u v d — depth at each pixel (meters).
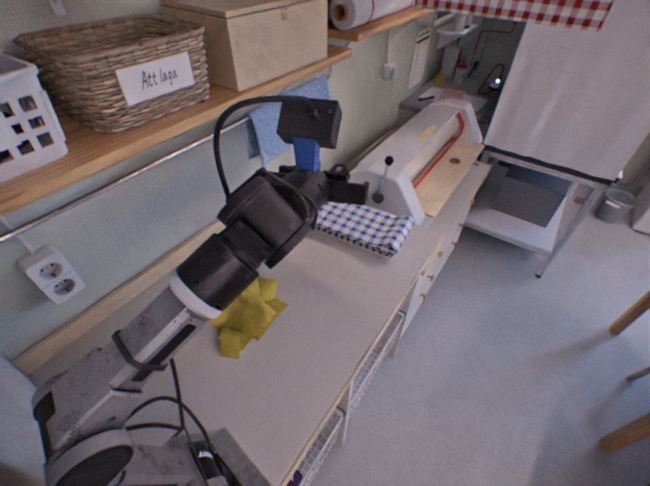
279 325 0.859
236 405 0.717
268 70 0.714
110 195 0.768
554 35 1.422
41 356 0.765
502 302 2.015
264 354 0.802
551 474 1.392
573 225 1.851
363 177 1.242
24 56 0.556
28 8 0.537
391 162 1.112
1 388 0.524
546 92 1.549
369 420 1.532
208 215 1.049
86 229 0.753
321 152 1.459
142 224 0.867
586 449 1.460
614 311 1.980
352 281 0.966
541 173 2.146
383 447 1.454
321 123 0.371
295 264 1.010
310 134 0.372
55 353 0.790
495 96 2.049
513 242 2.110
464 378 1.678
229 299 0.299
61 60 0.445
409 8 1.226
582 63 1.426
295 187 0.341
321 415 0.705
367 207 1.157
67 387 0.285
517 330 1.879
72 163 0.475
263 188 0.299
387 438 1.480
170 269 0.983
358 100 1.545
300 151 0.389
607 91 1.433
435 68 2.232
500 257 2.284
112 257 0.834
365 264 1.014
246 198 0.289
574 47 1.405
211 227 1.054
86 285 0.807
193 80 0.591
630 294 2.072
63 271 0.706
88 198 0.532
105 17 0.626
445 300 2.020
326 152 1.494
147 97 0.540
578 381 1.675
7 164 0.432
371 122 1.753
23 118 0.425
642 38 1.287
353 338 0.835
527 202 2.130
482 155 1.906
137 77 0.513
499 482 1.370
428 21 1.669
